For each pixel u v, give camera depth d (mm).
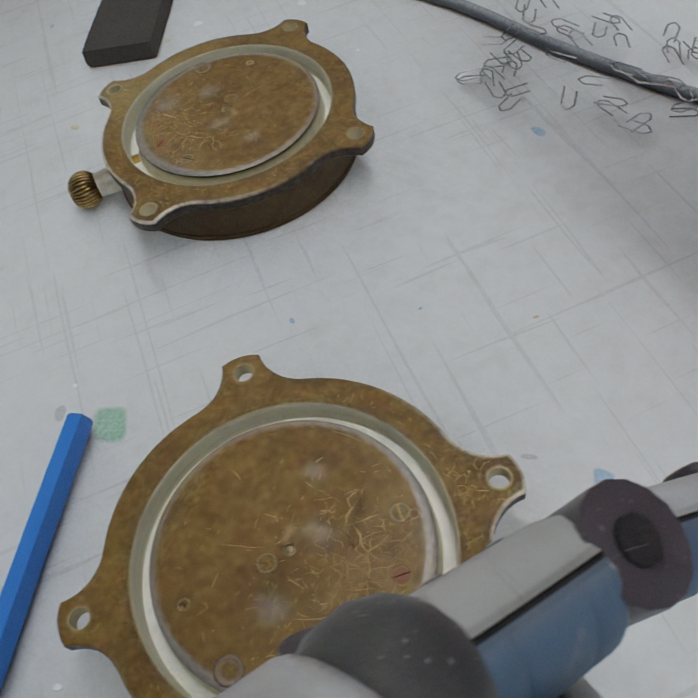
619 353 180
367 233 212
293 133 216
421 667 57
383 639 58
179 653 138
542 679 63
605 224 202
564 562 69
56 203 240
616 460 165
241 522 151
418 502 148
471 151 225
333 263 208
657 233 198
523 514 161
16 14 314
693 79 230
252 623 139
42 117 268
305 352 193
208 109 228
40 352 206
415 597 65
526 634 63
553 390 177
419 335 191
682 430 166
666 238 197
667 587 71
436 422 176
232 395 168
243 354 195
